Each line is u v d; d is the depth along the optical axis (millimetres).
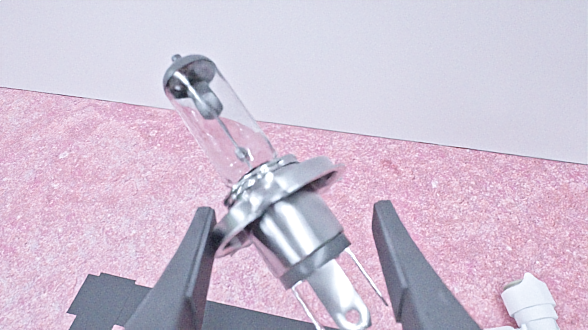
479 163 288
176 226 267
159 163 302
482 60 235
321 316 226
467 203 268
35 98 357
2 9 289
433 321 71
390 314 225
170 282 81
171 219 271
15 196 289
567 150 276
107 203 281
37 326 229
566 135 266
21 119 340
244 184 94
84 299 238
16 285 246
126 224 270
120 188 289
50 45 309
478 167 286
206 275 92
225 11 248
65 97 356
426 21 224
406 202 270
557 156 283
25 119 340
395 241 90
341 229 97
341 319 89
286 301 232
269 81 287
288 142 310
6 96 361
